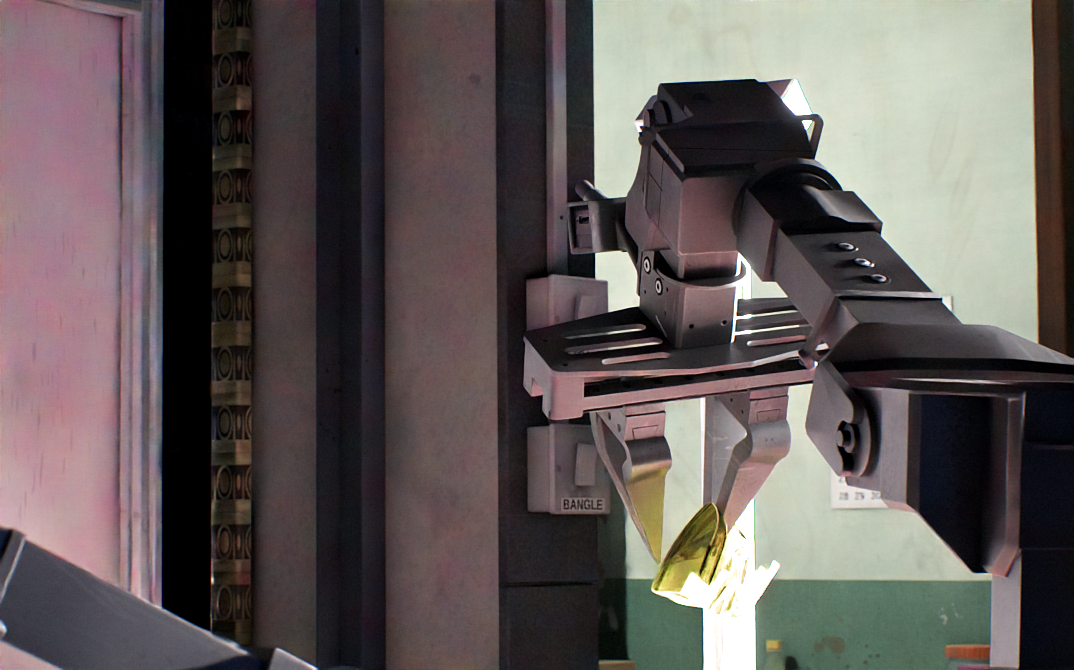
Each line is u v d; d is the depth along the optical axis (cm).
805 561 560.7
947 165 543.3
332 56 243.1
